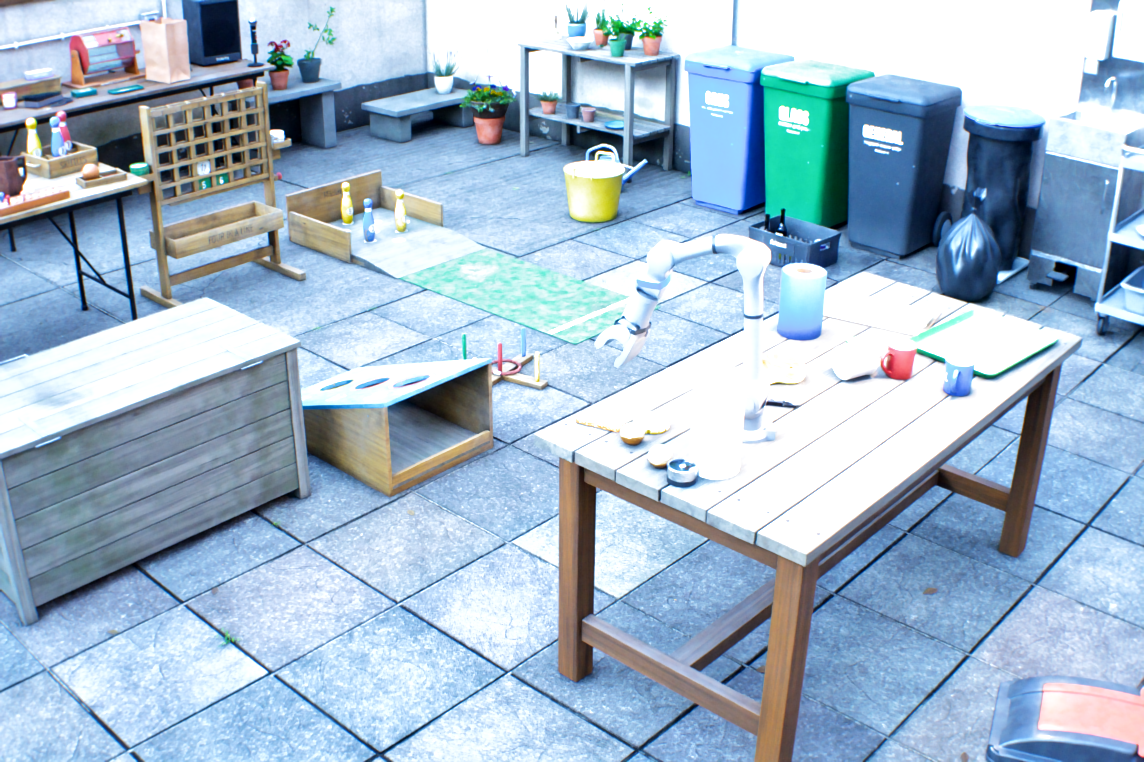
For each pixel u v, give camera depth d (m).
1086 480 4.368
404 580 3.800
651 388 3.295
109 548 3.683
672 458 2.898
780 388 3.301
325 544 3.975
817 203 6.703
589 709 3.263
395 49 9.046
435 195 7.434
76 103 6.591
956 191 6.682
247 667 3.394
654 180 7.753
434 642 3.521
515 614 3.649
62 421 3.472
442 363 4.578
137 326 4.110
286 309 5.788
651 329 5.595
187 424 3.777
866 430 3.085
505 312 5.750
